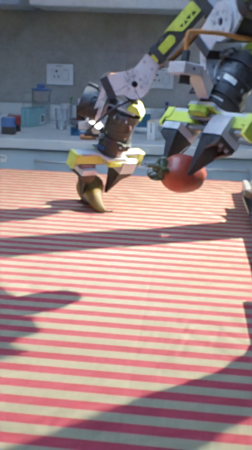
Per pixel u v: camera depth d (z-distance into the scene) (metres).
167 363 0.630
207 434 0.515
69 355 0.639
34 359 0.628
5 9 2.520
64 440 0.500
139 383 0.590
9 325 0.703
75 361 0.627
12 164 2.121
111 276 0.866
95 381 0.591
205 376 0.607
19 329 0.694
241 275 0.888
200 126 0.857
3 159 2.116
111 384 0.586
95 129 1.213
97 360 0.631
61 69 2.570
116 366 0.620
